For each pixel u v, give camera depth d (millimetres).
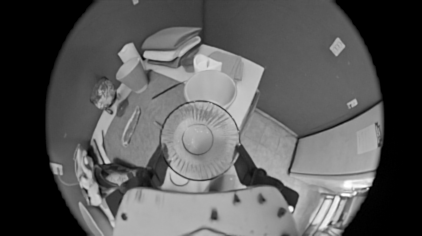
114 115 262
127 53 209
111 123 246
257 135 1166
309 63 381
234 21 441
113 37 138
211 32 605
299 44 331
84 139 167
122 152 218
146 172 60
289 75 585
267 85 823
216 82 222
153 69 339
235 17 407
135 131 245
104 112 262
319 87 444
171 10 264
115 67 241
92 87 165
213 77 210
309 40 253
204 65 247
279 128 1211
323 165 467
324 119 592
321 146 602
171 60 318
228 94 219
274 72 659
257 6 263
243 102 298
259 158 1071
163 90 296
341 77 213
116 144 224
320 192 785
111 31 108
